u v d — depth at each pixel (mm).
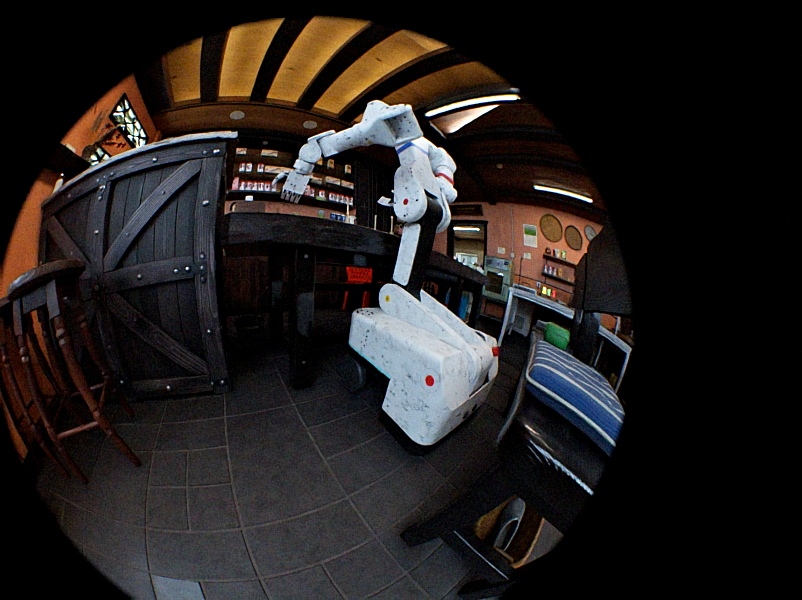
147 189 369
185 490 326
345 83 619
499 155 664
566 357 118
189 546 168
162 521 200
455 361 400
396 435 525
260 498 367
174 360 648
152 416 554
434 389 392
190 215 510
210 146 387
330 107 1093
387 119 265
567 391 58
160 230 475
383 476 443
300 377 839
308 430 636
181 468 391
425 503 321
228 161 566
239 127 1183
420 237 583
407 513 308
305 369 835
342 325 1847
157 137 697
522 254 1691
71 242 217
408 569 142
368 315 718
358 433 619
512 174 817
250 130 1266
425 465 451
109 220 326
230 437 562
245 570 155
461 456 444
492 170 1049
